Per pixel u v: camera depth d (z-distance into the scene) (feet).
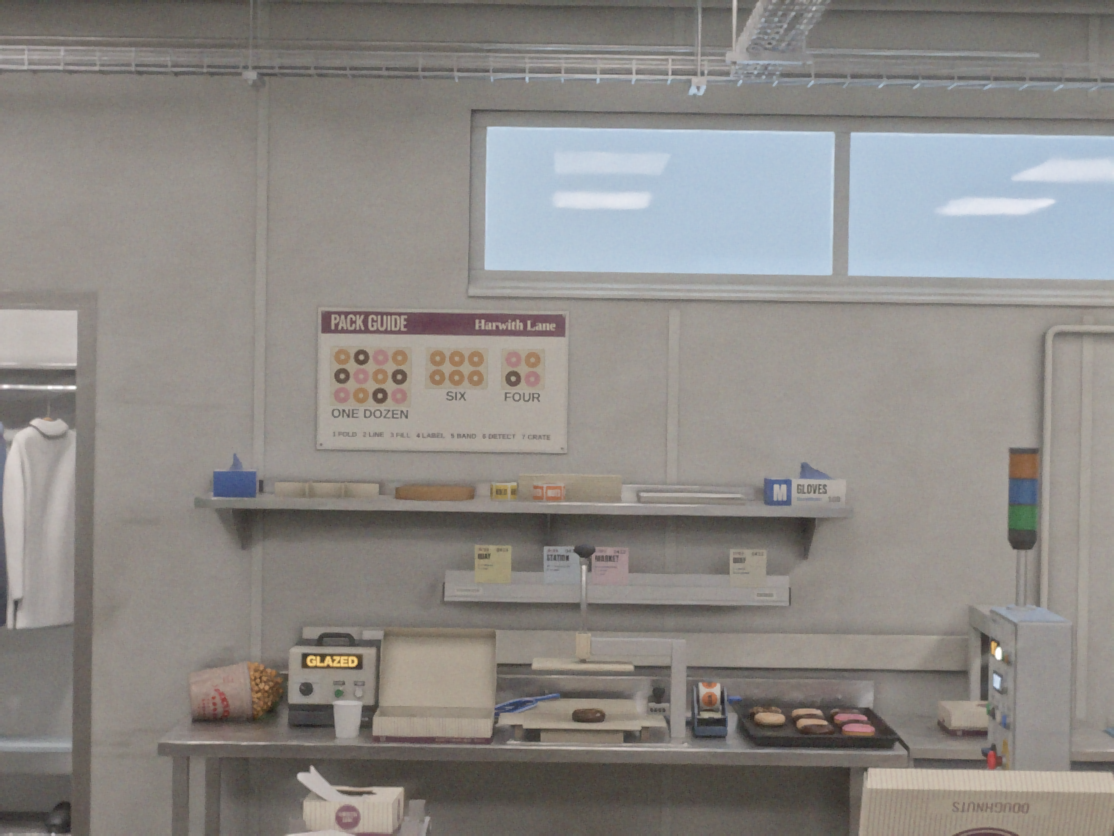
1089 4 24.006
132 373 24.182
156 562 24.215
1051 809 13.633
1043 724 15.717
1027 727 15.717
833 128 24.227
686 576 23.793
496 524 24.204
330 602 24.220
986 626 22.937
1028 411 24.177
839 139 24.229
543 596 23.730
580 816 24.255
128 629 24.227
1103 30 24.109
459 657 22.680
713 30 24.113
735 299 24.121
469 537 24.206
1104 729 23.699
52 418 32.462
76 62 23.333
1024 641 15.707
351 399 24.162
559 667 21.963
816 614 24.216
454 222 24.151
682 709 22.179
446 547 24.208
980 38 24.111
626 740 21.978
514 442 24.168
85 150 24.143
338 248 24.157
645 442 24.187
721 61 24.119
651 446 24.188
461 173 24.142
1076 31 24.109
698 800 24.250
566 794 24.251
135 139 24.140
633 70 22.919
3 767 32.546
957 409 24.177
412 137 24.136
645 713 23.861
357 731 21.981
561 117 24.229
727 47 23.762
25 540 30.867
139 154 24.143
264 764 24.249
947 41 24.112
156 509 24.205
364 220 24.151
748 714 23.695
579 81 24.124
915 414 24.179
